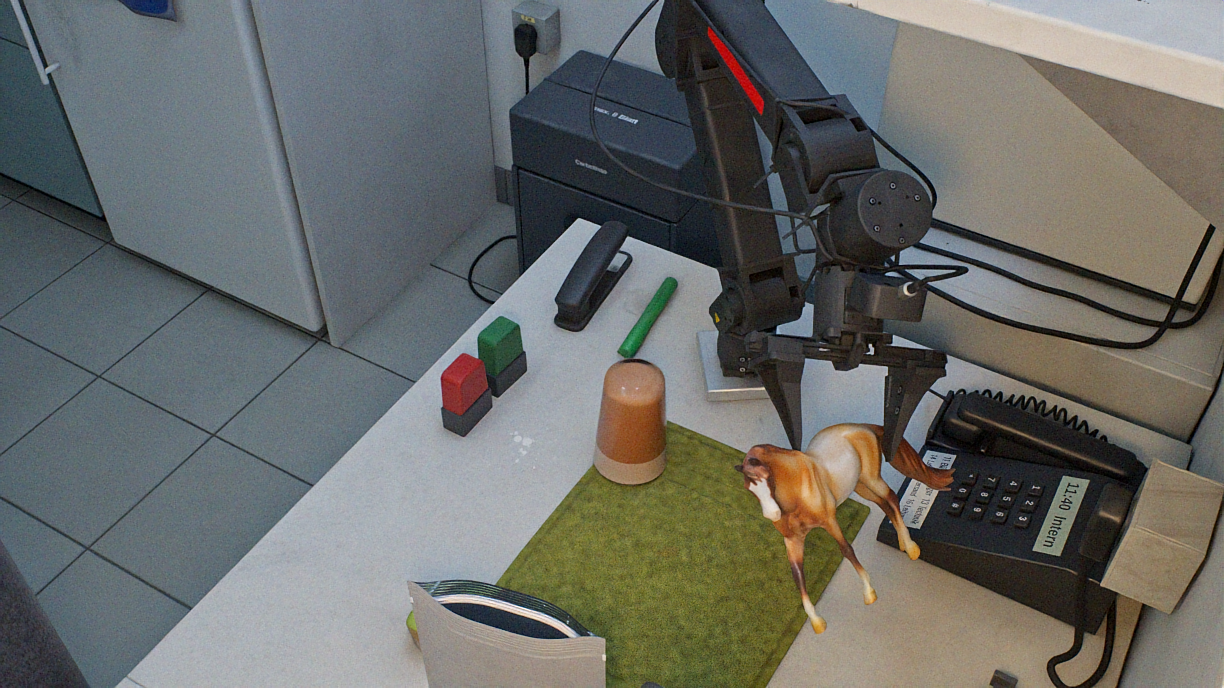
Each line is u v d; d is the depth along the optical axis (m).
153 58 2.048
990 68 1.289
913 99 1.360
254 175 2.113
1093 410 1.272
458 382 1.189
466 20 2.357
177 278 2.530
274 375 2.328
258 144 2.048
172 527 2.066
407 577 1.114
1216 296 1.373
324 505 1.174
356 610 1.088
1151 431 1.251
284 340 2.398
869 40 1.990
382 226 2.363
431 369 1.308
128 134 2.243
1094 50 0.548
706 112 1.165
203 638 1.066
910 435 1.244
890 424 0.978
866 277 0.904
